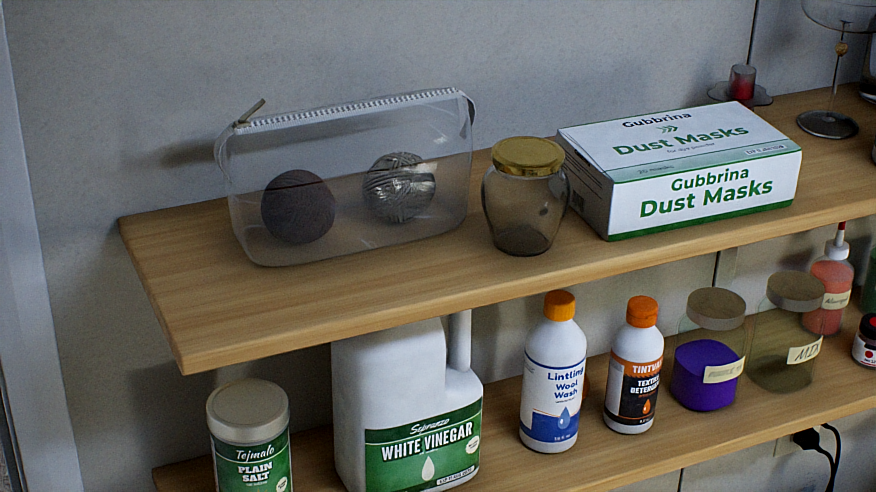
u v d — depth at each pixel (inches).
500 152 44.77
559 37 52.16
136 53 45.10
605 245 46.89
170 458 55.04
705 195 47.55
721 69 56.57
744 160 47.43
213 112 47.53
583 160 47.45
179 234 47.02
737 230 48.05
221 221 47.88
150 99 46.22
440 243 46.80
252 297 43.56
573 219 48.47
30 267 47.17
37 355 49.21
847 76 60.00
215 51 46.31
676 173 46.49
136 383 52.32
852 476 77.53
